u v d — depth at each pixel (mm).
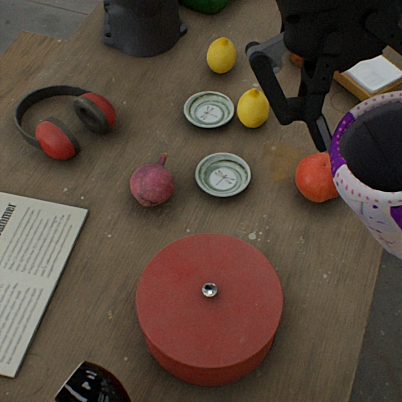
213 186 912
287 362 744
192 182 928
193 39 1155
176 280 719
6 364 734
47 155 964
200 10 1206
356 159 417
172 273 726
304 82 380
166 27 1101
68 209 885
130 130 999
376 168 442
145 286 715
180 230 871
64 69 1098
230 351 663
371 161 431
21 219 874
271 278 722
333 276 822
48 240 850
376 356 1502
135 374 734
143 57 1120
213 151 969
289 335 767
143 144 979
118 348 756
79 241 858
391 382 1460
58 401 595
